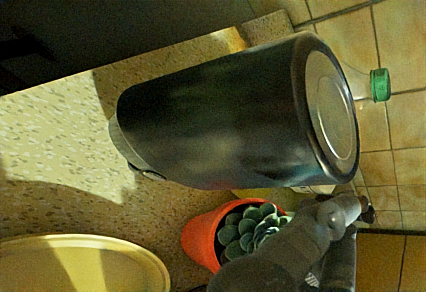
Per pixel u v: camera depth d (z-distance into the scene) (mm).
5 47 361
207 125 113
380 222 701
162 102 117
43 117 148
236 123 107
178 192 230
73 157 161
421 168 468
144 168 169
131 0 305
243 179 145
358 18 273
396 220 672
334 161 131
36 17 352
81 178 166
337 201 77
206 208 259
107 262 179
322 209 66
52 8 335
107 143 178
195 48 238
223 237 203
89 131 168
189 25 317
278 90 94
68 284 160
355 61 316
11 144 137
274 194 371
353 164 164
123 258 188
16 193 140
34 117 145
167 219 222
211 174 144
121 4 312
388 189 551
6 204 137
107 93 176
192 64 236
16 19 361
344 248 85
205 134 117
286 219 275
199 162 134
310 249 60
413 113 366
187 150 128
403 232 733
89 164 169
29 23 363
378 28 277
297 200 435
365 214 530
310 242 60
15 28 370
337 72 130
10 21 366
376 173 509
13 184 139
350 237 93
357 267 646
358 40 293
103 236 168
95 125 171
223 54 269
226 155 124
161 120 121
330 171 125
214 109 107
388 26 274
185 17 310
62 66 424
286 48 92
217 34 260
